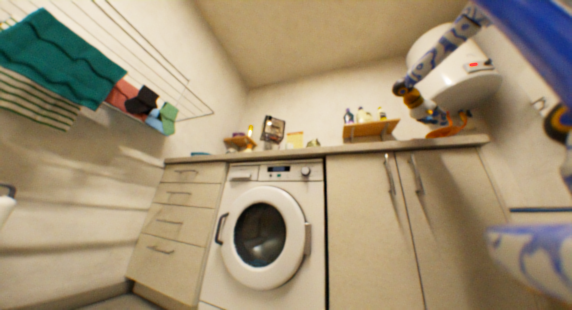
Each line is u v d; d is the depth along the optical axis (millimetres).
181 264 686
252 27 1466
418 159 557
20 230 468
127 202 811
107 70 570
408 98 526
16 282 441
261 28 1470
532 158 805
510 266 180
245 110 2044
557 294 128
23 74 369
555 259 127
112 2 738
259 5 1295
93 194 680
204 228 727
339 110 1560
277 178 731
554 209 569
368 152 630
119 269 750
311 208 628
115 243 746
